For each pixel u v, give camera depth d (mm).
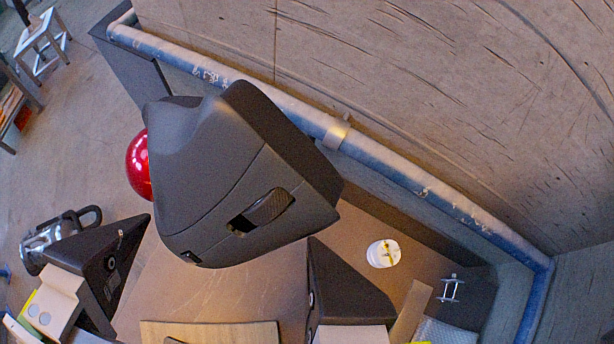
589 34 83
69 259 70
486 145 247
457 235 460
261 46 303
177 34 356
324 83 311
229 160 73
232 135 69
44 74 1468
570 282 246
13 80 940
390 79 252
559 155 186
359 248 414
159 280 363
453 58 190
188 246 97
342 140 311
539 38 122
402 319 374
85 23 1688
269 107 77
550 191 228
